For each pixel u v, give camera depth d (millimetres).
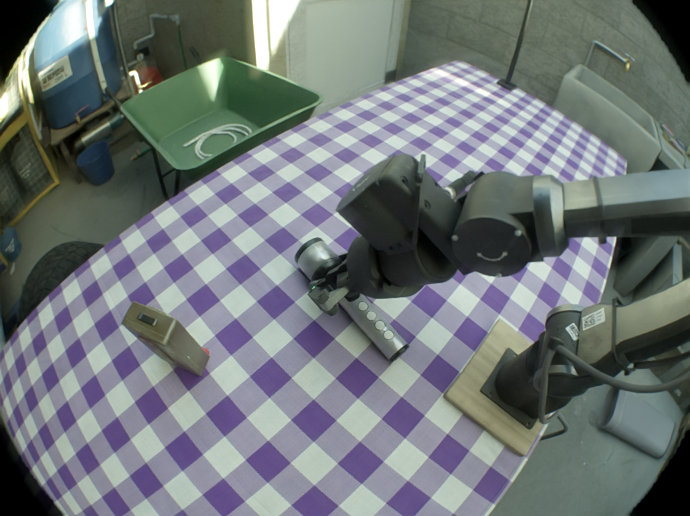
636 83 1035
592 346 242
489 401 377
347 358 421
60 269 679
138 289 458
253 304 459
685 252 1227
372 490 323
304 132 703
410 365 419
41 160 1598
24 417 284
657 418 877
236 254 507
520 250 197
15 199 1398
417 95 842
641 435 855
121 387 366
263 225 543
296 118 1105
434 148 694
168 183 1719
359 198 243
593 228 165
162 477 304
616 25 890
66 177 1771
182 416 358
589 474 883
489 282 499
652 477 706
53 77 1114
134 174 1767
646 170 959
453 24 1659
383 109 780
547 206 177
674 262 1039
